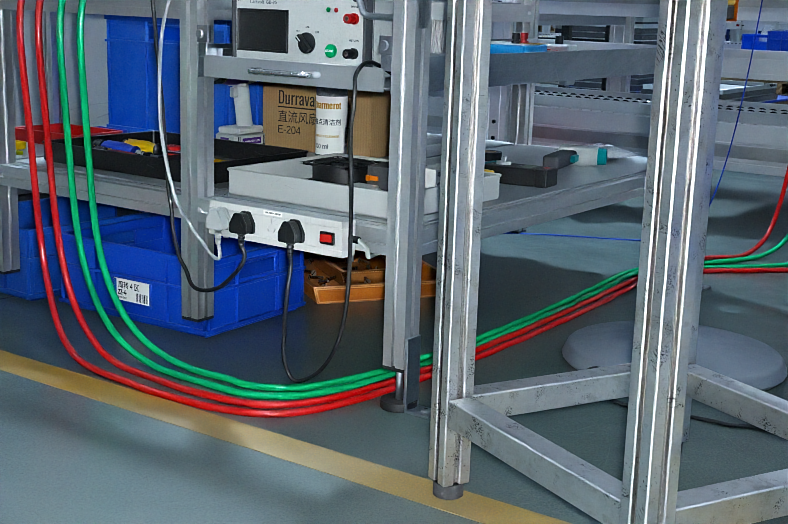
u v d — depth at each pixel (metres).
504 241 3.247
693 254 1.153
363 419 1.847
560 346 2.274
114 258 2.346
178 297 2.268
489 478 1.636
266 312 2.380
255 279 2.329
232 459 1.672
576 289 2.731
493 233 2.031
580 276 2.862
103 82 3.281
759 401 1.562
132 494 1.547
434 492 1.567
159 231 2.643
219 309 2.264
